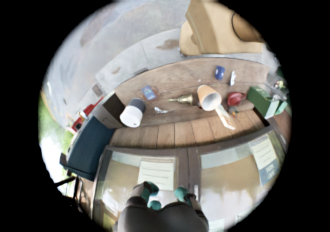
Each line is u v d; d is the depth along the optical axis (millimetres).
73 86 1011
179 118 525
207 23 103
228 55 613
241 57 531
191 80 307
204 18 89
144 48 735
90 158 372
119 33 483
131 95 394
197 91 344
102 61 784
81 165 266
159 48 742
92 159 387
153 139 521
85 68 773
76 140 304
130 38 587
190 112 471
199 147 296
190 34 424
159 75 302
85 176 250
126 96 399
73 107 1744
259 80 175
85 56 578
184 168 255
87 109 1204
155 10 267
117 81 1144
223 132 376
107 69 924
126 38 575
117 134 695
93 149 430
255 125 277
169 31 534
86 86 1122
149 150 366
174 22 420
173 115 505
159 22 428
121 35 517
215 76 257
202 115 483
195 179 209
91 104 1582
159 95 382
